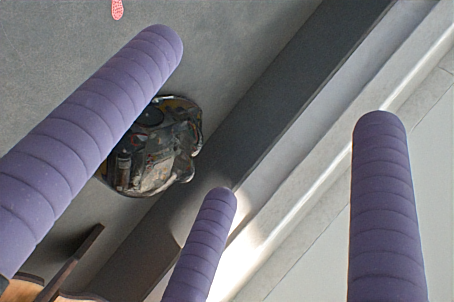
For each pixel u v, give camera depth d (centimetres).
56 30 24.7
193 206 49.8
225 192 16.7
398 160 10.0
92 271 51.9
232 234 49.2
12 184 6.7
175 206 50.8
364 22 46.9
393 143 10.5
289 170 48.3
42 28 23.9
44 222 7.0
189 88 40.4
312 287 57.0
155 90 10.9
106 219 45.5
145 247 51.1
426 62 46.5
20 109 26.6
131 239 52.2
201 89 42.2
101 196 41.4
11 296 28.3
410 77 44.9
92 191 39.6
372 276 7.6
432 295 51.2
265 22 42.9
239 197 50.0
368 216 8.8
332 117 47.8
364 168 10.1
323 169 44.6
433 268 51.8
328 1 49.4
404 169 9.9
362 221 8.8
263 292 57.6
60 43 25.6
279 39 48.0
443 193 53.4
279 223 45.1
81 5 24.9
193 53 36.9
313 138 48.1
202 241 14.7
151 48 10.9
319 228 56.7
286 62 49.6
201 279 13.6
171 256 49.4
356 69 48.0
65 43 25.8
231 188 48.4
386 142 10.5
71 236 42.2
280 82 49.3
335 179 55.4
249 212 49.0
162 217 51.2
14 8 21.9
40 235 7.0
